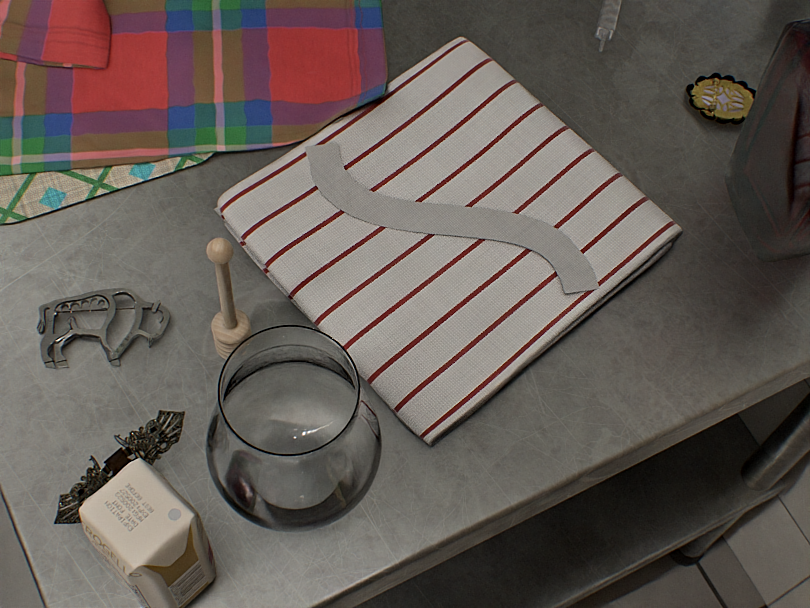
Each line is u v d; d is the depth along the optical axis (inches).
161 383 25.09
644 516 49.06
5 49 28.44
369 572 23.56
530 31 29.99
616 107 29.09
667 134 28.81
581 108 29.01
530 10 30.30
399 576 24.31
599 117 28.92
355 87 28.66
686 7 30.67
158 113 27.98
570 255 26.53
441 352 25.32
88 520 19.65
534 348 25.43
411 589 47.11
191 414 24.82
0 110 27.75
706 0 30.82
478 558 47.84
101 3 28.78
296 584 23.36
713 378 25.94
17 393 24.79
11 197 26.82
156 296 26.00
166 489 19.98
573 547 48.29
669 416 25.47
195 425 24.72
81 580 23.14
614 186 27.38
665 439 25.74
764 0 30.94
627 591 59.56
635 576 59.93
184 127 27.81
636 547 48.45
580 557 48.12
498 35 29.87
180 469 24.27
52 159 27.23
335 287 25.67
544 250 26.57
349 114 27.86
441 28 29.86
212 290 26.15
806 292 27.06
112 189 27.07
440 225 26.80
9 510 23.71
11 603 57.43
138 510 19.73
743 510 49.78
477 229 26.79
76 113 27.84
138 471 20.03
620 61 29.74
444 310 25.82
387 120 27.95
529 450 24.92
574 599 47.44
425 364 25.13
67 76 28.30
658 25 30.34
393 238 26.58
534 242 26.67
